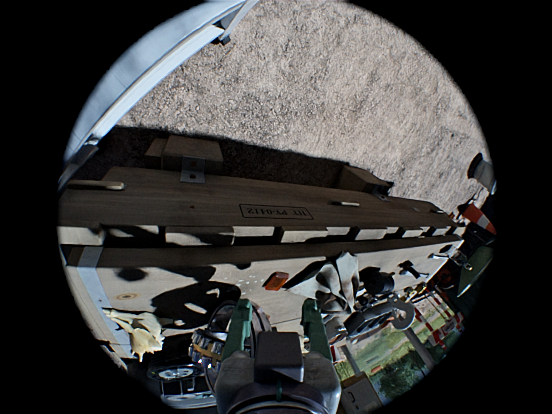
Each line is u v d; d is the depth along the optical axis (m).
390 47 0.663
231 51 0.537
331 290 0.362
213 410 0.545
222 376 0.119
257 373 0.108
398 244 0.460
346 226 0.415
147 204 0.293
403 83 0.777
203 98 0.590
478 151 1.326
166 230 0.259
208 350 0.227
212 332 0.291
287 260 0.314
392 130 0.914
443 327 1.773
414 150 1.051
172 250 0.263
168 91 0.544
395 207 0.769
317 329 0.195
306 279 0.340
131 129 0.565
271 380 0.108
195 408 0.536
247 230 0.323
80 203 0.247
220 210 0.336
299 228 0.348
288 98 0.678
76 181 0.271
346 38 0.605
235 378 0.118
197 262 0.259
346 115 0.790
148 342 0.250
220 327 0.331
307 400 0.098
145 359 0.371
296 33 0.557
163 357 0.319
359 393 1.485
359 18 0.567
